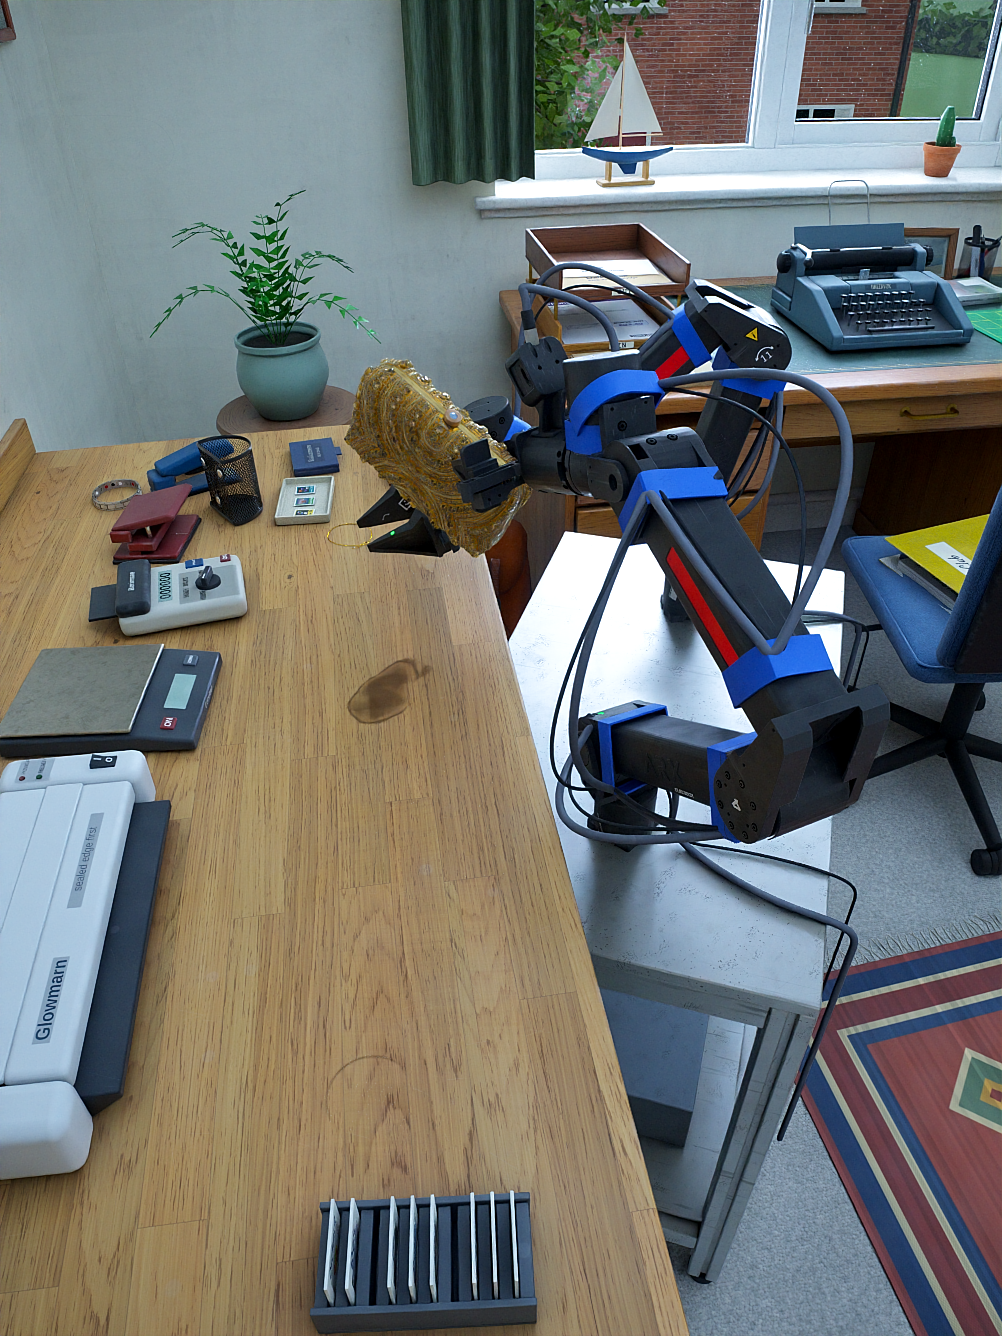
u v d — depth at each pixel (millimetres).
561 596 1281
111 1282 556
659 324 1964
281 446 1497
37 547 1261
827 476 2678
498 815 860
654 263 1953
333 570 1198
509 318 2083
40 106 1721
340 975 729
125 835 782
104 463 1464
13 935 683
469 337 2280
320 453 1438
